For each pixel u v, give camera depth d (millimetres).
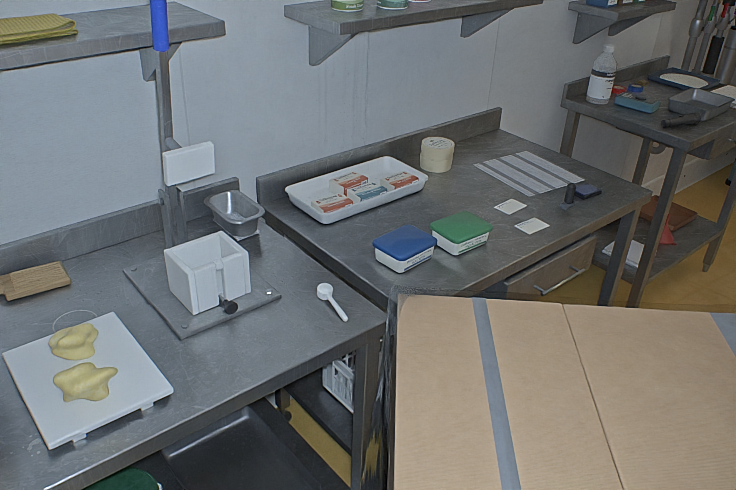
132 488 1535
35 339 1274
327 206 1744
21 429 1077
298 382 2133
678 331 1119
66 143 1469
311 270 1521
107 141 1531
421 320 1125
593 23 2497
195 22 1312
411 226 1647
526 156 2193
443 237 1639
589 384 1002
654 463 870
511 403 960
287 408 2327
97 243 1551
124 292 1419
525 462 867
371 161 2005
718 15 3365
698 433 918
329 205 1749
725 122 2460
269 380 1210
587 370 1026
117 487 1535
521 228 1766
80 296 1400
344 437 1941
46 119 1417
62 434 1040
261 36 1677
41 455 1034
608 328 1120
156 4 1148
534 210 1863
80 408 1090
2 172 1404
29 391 1118
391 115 2111
